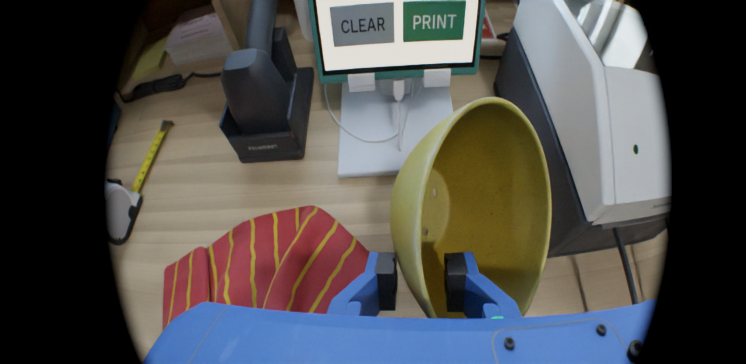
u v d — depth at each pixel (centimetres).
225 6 34.2
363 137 32.6
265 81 25.6
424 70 25.4
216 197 30.8
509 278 15.3
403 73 26.0
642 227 21.9
